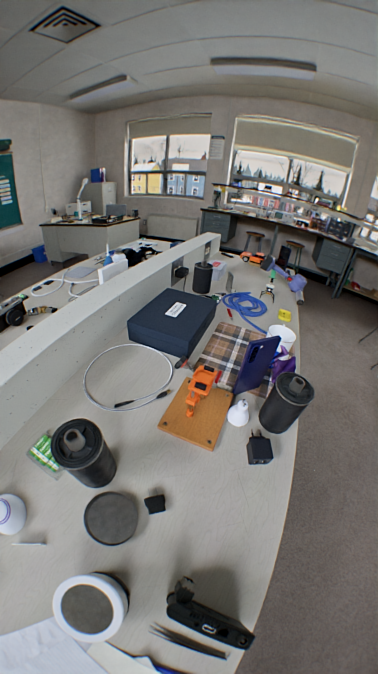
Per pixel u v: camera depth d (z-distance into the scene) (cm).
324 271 329.7
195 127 269.8
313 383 155.8
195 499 31.4
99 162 357.0
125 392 47.8
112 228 239.8
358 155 195.9
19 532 22.1
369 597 42.4
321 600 48.4
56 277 95.8
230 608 17.7
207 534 27.0
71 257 311.0
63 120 241.1
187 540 26.1
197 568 22.7
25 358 36.7
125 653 11.3
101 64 122.3
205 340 64.6
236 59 116.8
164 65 138.6
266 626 43.3
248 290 95.6
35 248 325.3
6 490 26.8
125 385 49.4
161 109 256.2
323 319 238.7
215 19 59.0
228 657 11.5
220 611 17.4
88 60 109.3
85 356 52.8
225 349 61.8
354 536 69.9
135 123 291.2
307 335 207.5
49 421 39.5
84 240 257.1
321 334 211.8
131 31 73.2
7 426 33.6
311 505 86.8
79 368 51.8
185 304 67.2
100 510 28.2
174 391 49.3
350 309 274.8
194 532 27.2
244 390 49.6
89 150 329.6
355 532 71.4
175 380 51.8
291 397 34.4
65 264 320.6
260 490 32.8
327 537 72.4
